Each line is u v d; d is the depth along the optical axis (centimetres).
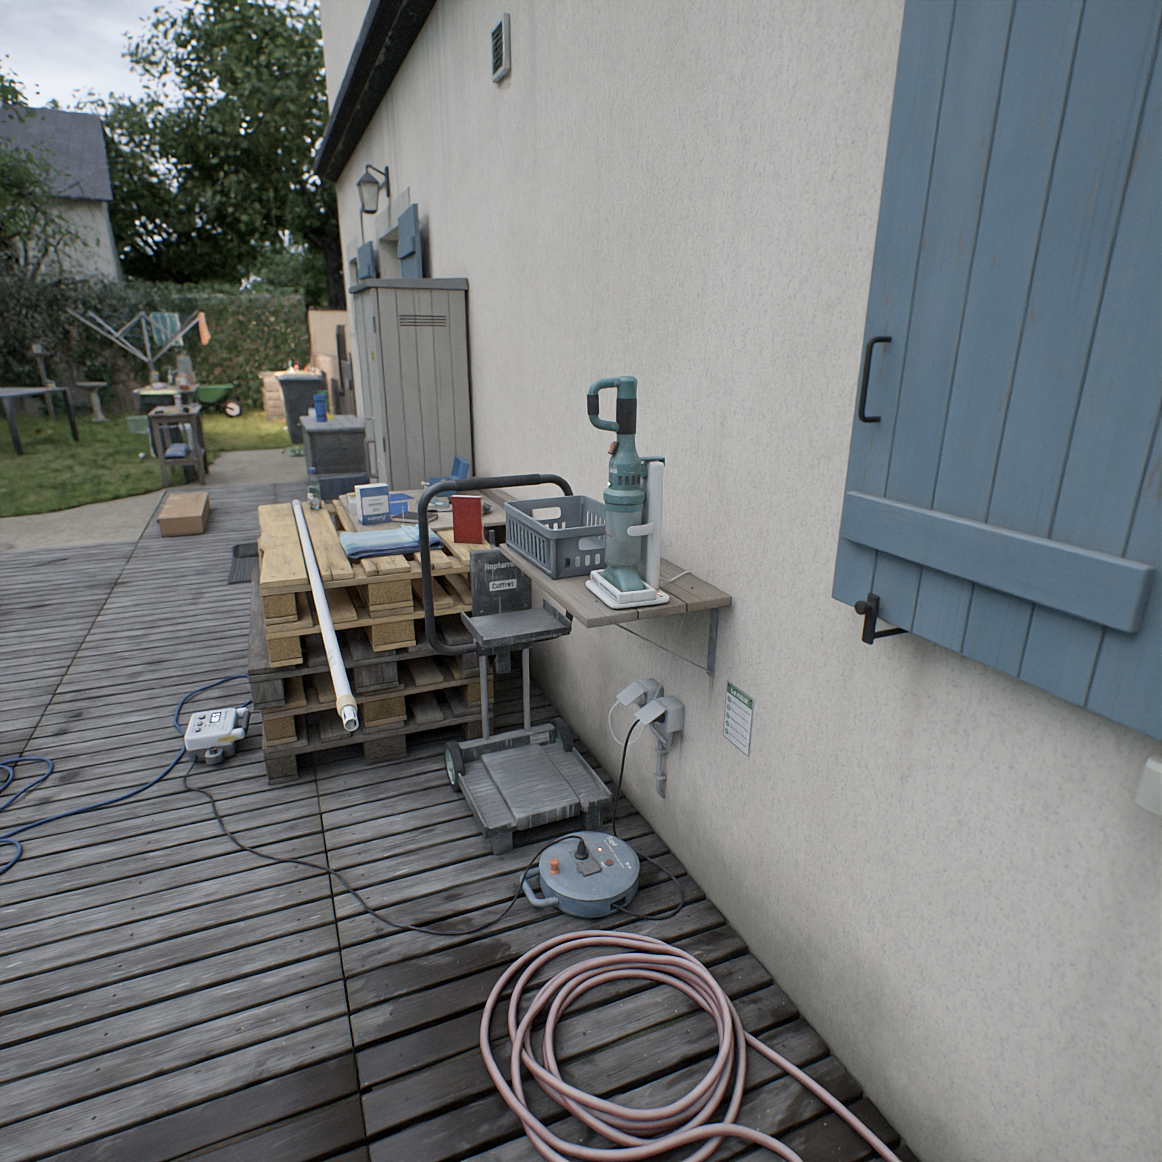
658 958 174.7
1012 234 92.7
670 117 174.9
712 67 157.7
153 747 273.0
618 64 194.5
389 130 478.6
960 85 96.4
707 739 194.6
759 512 161.5
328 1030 162.4
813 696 152.1
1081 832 102.2
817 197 133.9
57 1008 167.3
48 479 763.8
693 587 178.8
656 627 213.9
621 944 184.1
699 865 207.4
